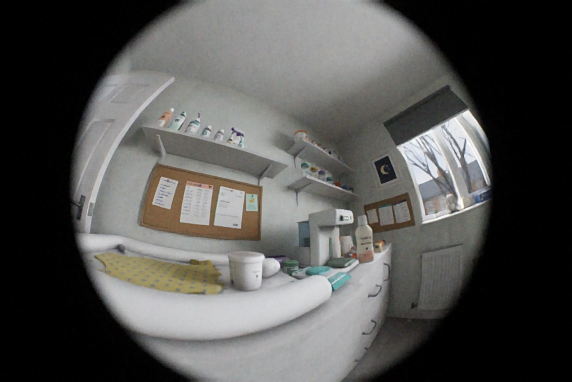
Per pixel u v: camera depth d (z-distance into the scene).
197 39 0.358
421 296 0.323
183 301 0.083
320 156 1.024
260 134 0.893
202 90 0.700
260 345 0.079
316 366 0.080
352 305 0.198
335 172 1.300
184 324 0.058
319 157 1.039
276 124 1.047
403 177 0.821
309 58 0.641
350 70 0.674
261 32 0.430
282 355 0.080
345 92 0.908
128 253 0.172
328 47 0.521
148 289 0.067
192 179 0.519
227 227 0.551
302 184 0.815
